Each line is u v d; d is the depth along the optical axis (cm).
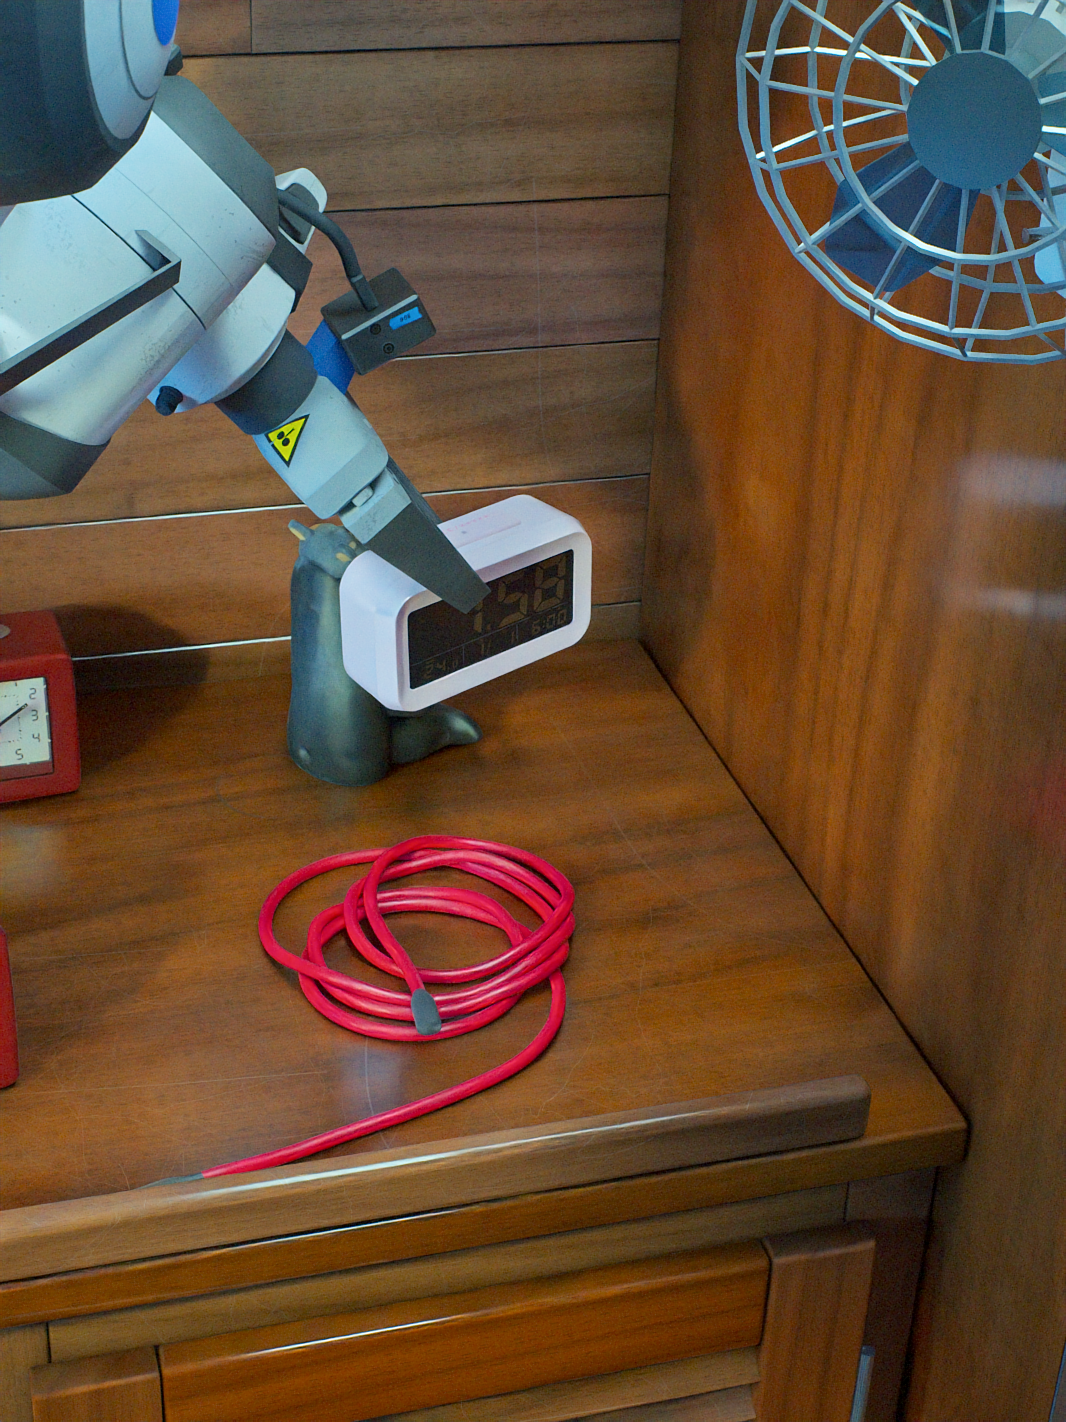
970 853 102.3
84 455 90.8
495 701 137.5
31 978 111.9
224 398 104.7
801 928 118.1
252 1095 104.9
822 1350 110.2
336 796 127.5
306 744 128.2
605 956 115.3
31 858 121.0
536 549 115.2
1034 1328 101.3
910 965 110.1
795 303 114.9
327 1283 101.7
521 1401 107.1
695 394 130.6
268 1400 101.5
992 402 95.6
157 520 132.6
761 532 122.9
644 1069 107.6
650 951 115.8
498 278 131.1
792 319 115.5
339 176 125.5
